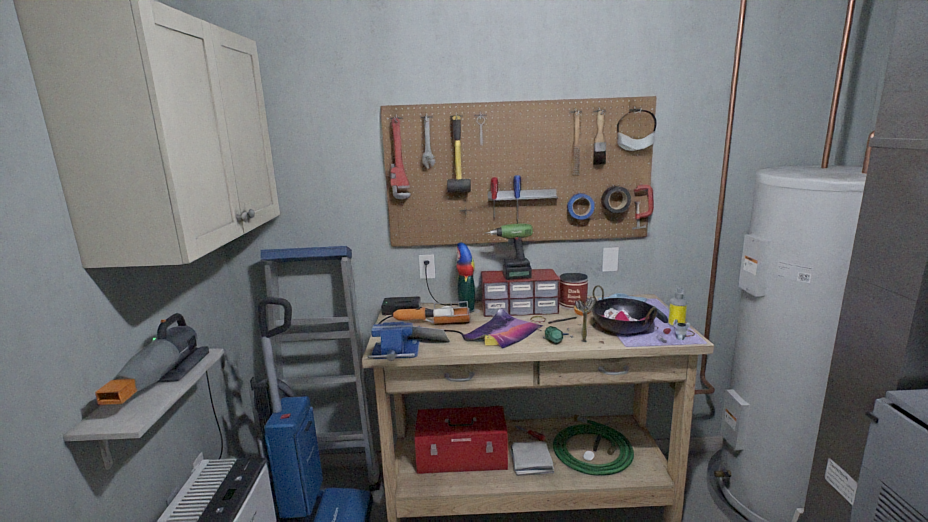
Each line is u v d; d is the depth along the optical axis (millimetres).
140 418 1365
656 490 2038
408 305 2173
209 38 1567
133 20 1227
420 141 2104
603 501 2047
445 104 2065
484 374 1867
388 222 2221
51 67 1250
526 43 2031
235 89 1758
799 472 1928
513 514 2222
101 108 1280
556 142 2118
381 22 1996
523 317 2117
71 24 1225
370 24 1997
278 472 1928
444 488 2055
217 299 2155
